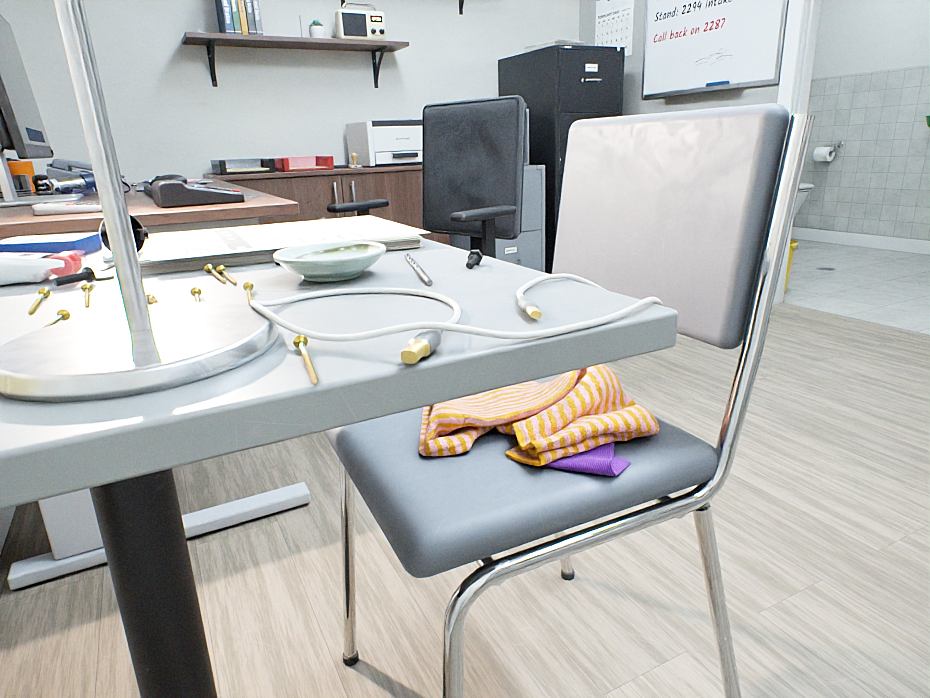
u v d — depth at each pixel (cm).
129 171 308.6
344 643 106.0
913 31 406.1
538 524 62.2
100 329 35.8
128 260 33.8
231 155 327.9
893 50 417.8
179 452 27.5
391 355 33.7
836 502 147.9
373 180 320.7
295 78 333.0
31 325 42.5
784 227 65.7
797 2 275.0
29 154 133.9
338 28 324.3
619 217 85.5
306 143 343.8
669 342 40.2
